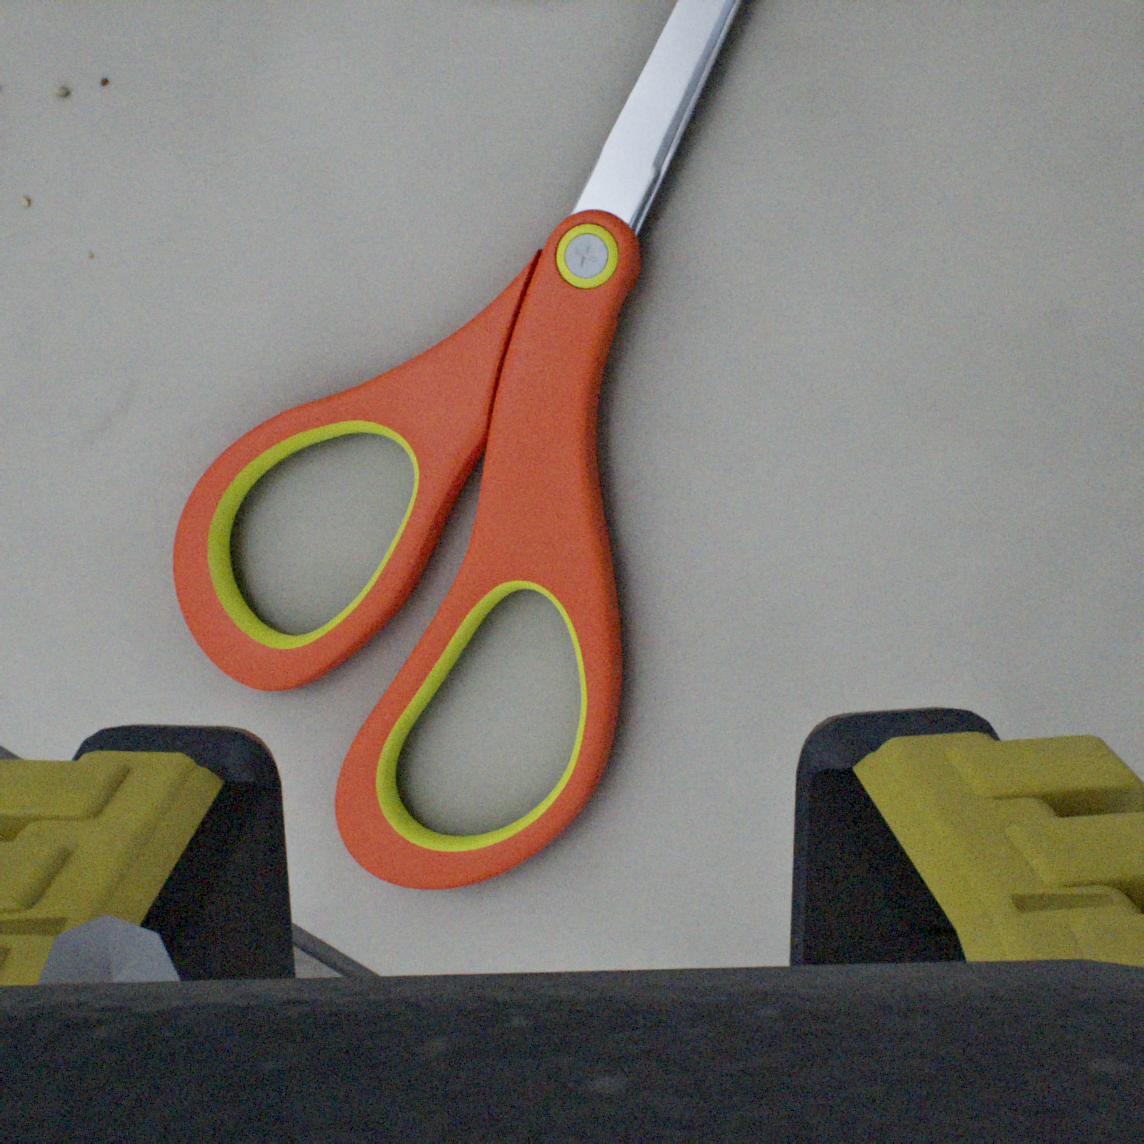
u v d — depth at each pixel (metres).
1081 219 0.242
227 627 0.271
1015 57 0.243
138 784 0.110
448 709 0.269
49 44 0.282
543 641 0.265
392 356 0.269
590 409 0.255
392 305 0.269
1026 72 0.243
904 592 0.251
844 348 0.251
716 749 0.259
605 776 0.263
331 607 0.274
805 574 0.254
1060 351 0.244
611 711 0.257
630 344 0.259
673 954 0.262
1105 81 0.240
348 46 0.268
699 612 0.259
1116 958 0.089
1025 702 0.247
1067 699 0.246
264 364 0.275
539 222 0.262
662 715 0.261
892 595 0.251
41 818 0.105
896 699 0.252
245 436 0.268
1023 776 0.108
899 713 0.117
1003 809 0.105
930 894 0.099
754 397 0.255
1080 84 0.241
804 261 0.252
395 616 0.271
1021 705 0.247
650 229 0.258
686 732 0.260
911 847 0.104
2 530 0.288
